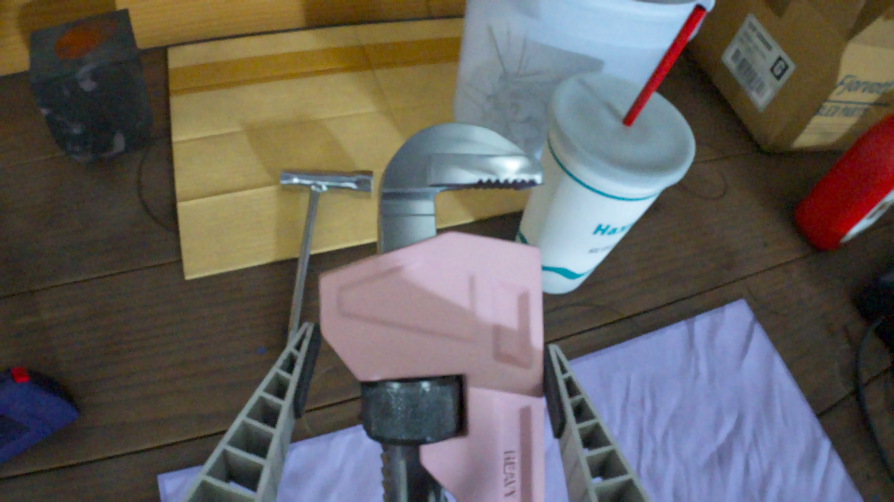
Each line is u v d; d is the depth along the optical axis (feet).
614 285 1.543
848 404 1.428
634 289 1.547
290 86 1.785
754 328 1.530
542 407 0.530
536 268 0.533
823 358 1.512
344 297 0.493
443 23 2.147
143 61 1.773
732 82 2.154
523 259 0.530
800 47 1.795
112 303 1.253
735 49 2.109
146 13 1.705
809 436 1.344
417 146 0.522
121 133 1.469
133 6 1.664
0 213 1.329
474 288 0.518
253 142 1.614
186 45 1.834
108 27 1.361
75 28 1.341
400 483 0.506
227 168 1.540
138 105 1.432
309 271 1.407
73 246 1.319
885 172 1.462
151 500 1.016
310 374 0.500
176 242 1.386
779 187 1.945
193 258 1.353
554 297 1.486
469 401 0.513
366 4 2.019
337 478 1.117
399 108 1.804
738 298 1.592
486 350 0.518
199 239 1.388
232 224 1.433
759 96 2.023
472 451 0.511
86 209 1.392
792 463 1.290
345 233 1.478
